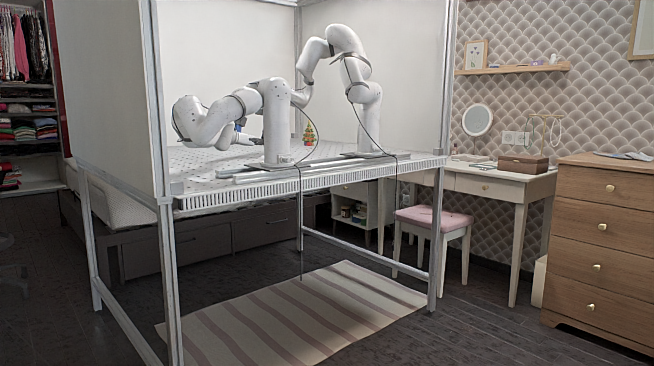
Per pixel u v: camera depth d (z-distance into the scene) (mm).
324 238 2867
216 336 2016
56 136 5341
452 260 2993
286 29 2782
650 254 1744
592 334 2052
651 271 1749
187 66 2383
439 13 2005
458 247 3024
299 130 2937
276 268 2840
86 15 1463
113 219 2477
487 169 2340
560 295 2051
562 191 1983
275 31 2729
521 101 2540
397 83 2255
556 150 2419
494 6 2595
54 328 2089
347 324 2128
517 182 2163
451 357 1864
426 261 2974
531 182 2175
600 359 1855
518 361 1837
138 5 1041
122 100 1257
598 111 2230
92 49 1460
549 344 1968
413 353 1893
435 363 1821
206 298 2409
